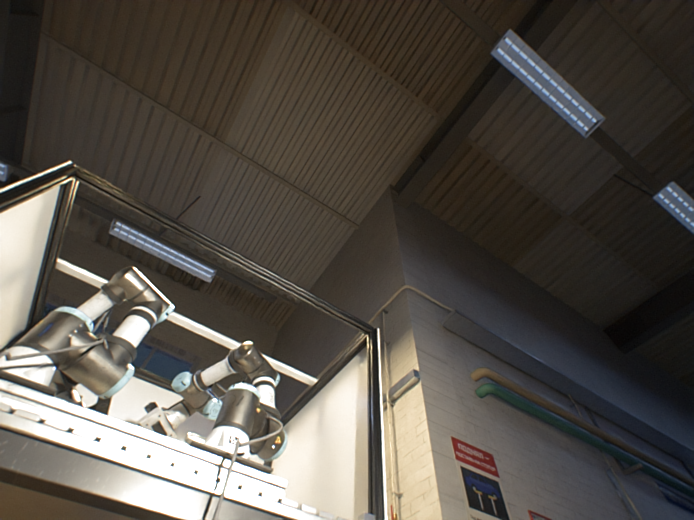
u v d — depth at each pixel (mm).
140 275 996
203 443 709
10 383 611
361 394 1218
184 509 626
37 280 1254
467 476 2327
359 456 1041
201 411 1139
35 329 732
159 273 7686
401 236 4893
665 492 3861
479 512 2165
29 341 703
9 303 1168
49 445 582
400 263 4277
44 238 1143
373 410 1051
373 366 1195
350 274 5792
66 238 6991
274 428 936
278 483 753
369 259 5345
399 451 2581
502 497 2372
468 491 2237
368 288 4779
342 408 1283
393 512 2235
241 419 840
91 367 781
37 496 687
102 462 606
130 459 623
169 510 613
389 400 2957
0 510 724
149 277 7460
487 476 2435
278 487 754
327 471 1149
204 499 654
